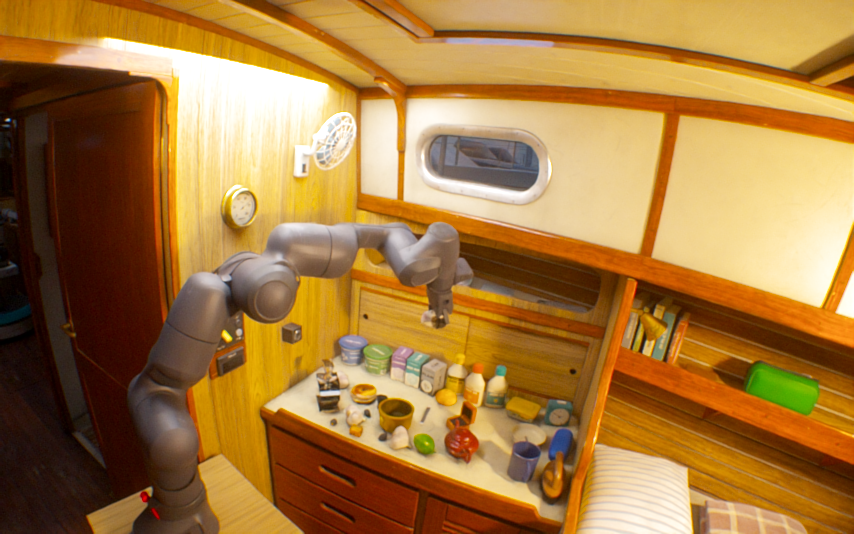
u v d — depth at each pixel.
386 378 1.500
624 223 0.941
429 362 1.437
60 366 1.898
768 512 0.871
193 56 0.756
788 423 0.829
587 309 1.455
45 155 1.608
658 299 1.269
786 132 0.622
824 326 0.631
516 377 1.427
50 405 2.058
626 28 0.410
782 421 0.841
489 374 1.468
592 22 0.417
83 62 0.541
